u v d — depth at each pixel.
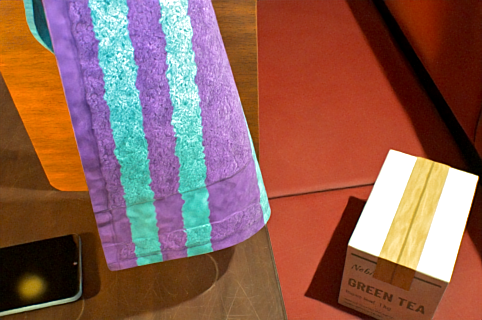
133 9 0.298
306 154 1.020
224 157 0.401
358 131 1.059
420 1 1.007
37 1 0.309
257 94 0.499
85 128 0.331
